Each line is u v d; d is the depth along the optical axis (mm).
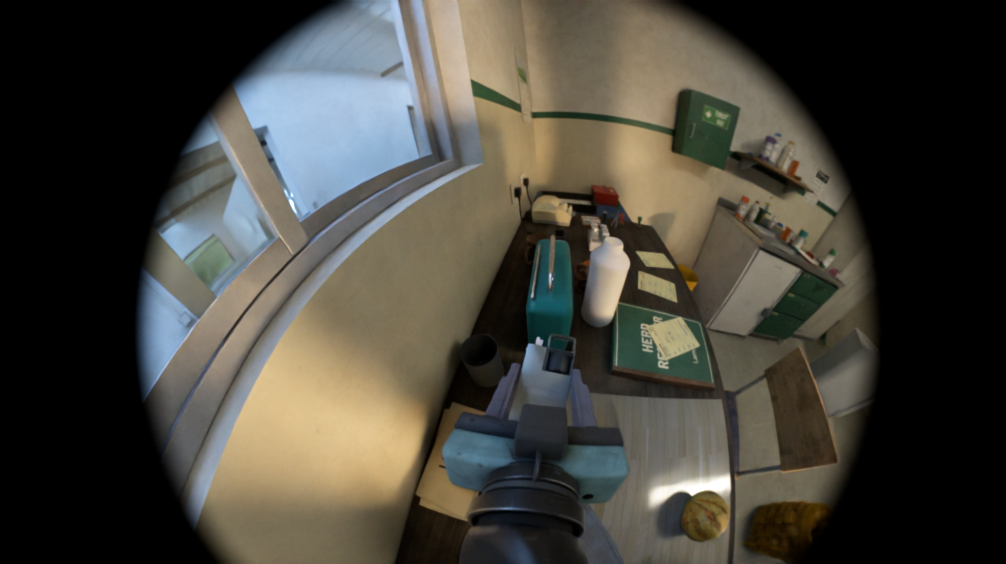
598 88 644
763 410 745
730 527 149
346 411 188
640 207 1238
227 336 85
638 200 1201
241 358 97
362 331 214
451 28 138
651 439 326
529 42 472
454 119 345
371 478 213
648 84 508
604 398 400
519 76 515
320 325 154
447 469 129
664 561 161
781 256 528
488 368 388
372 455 223
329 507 132
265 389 93
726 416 301
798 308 645
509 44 335
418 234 287
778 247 524
